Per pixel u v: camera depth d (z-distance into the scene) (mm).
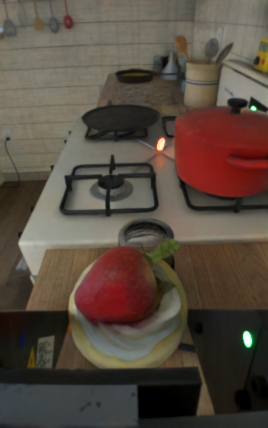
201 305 375
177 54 1803
